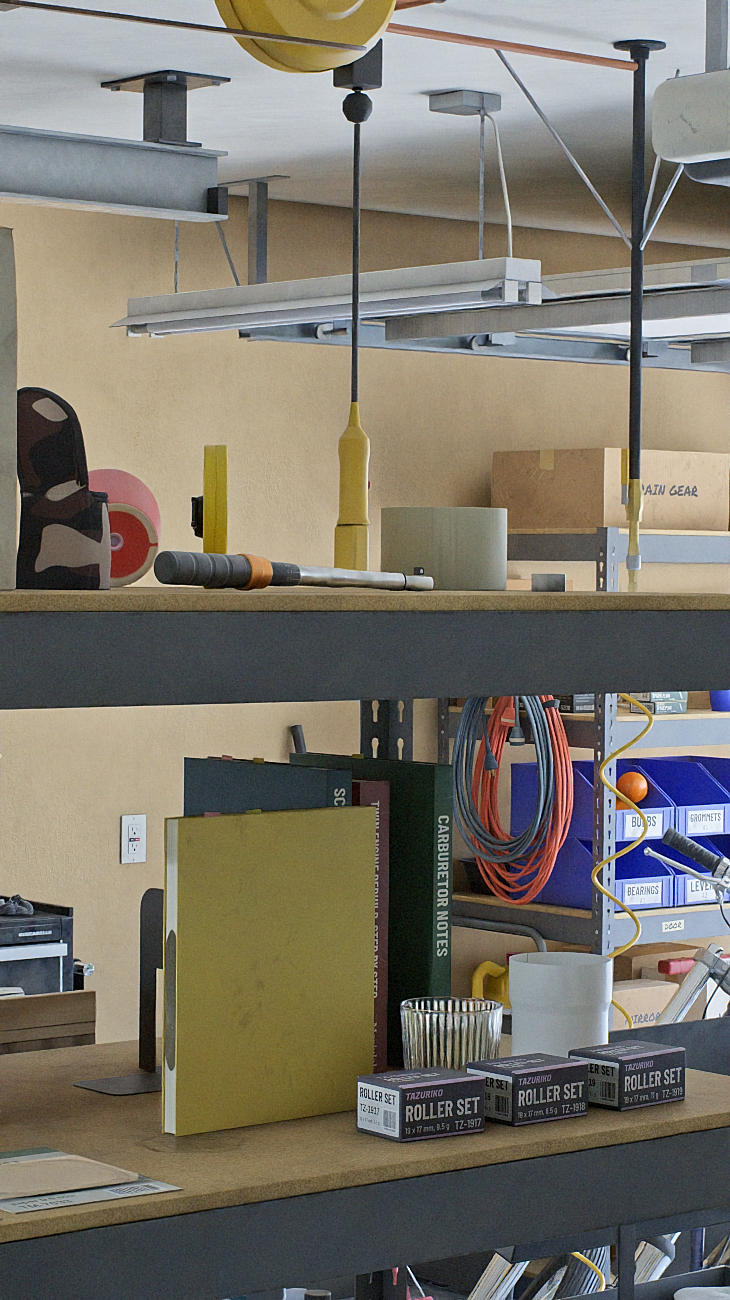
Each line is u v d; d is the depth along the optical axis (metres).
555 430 7.952
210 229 7.211
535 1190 2.350
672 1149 2.446
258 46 3.567
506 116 5.949
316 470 7.439
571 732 7.310
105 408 7.031
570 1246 3.491
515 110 5.870
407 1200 2.266
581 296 6.495
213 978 2.378
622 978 7.740
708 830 7.483
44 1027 2.868
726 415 8.366
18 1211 2.074
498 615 2.308
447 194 7.200
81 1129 2.384
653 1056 2.511
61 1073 2.646
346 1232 2.228
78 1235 2.074
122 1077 2.619
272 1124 2.414
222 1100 2.388
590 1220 2.389
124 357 7.061
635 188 5.113
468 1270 7.384
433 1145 2.333
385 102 5.786
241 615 2.149
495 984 7.731
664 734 7.349
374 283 5.832
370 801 2.613
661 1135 2.441
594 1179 2.391
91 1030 2.903
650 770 7.766
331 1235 2.219
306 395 7.413
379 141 6.316
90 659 2.067
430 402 7.671
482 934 7.837
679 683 2.436
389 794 2.626
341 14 3.587
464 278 5.628
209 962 2.375
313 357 7.423
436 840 2.662
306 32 3.559
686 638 2.440
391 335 7.024
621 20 4.897
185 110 5.546
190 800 2.735
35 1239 2.052
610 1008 7.255
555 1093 2.440
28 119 6.052
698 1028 3.498
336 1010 2.466
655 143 4.372
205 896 2.370
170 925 2.362
